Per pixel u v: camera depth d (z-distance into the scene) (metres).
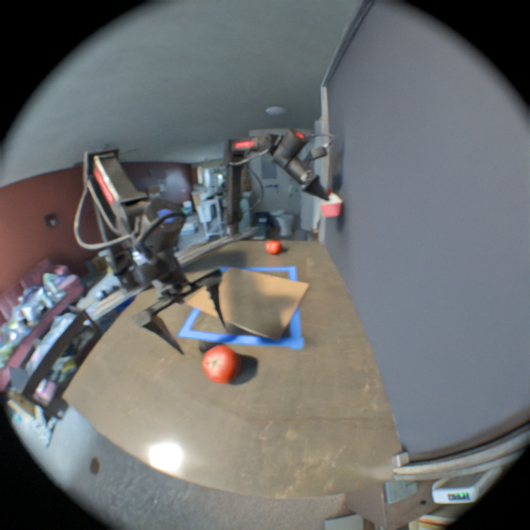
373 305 0.307
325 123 0.502
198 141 3.266
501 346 0.051
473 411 0.055
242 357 0.299
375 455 0.129
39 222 1.021
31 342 0.608
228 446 0.159
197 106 1.486
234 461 0.140
